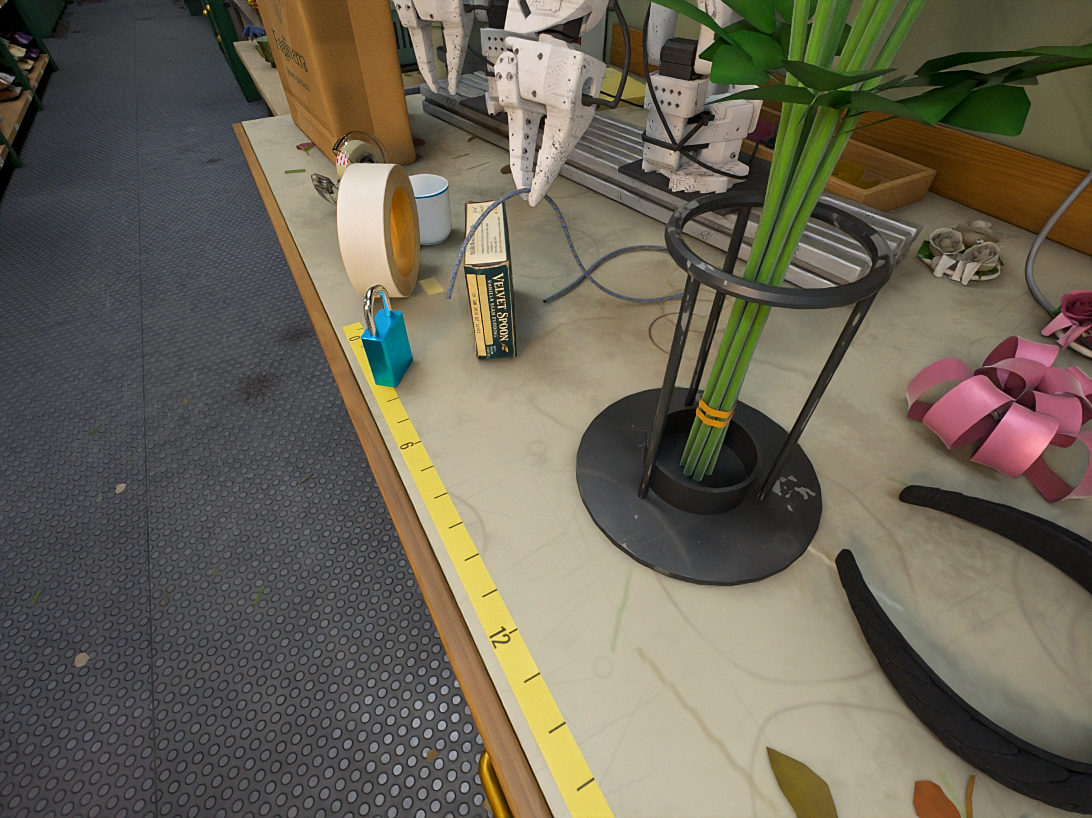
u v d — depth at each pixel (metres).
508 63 0.352
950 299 0.494
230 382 1.744
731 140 0.549
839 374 0.422
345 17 0.589
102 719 1.051
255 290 2.125
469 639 0.279
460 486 0.348
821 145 0.189
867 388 0.411
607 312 0.483
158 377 1.763
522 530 0.325
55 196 2.759
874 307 0.486
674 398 0.396
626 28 0.333
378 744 1.019
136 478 1.470
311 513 1.387
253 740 1.025
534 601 0.293
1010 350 0.392
